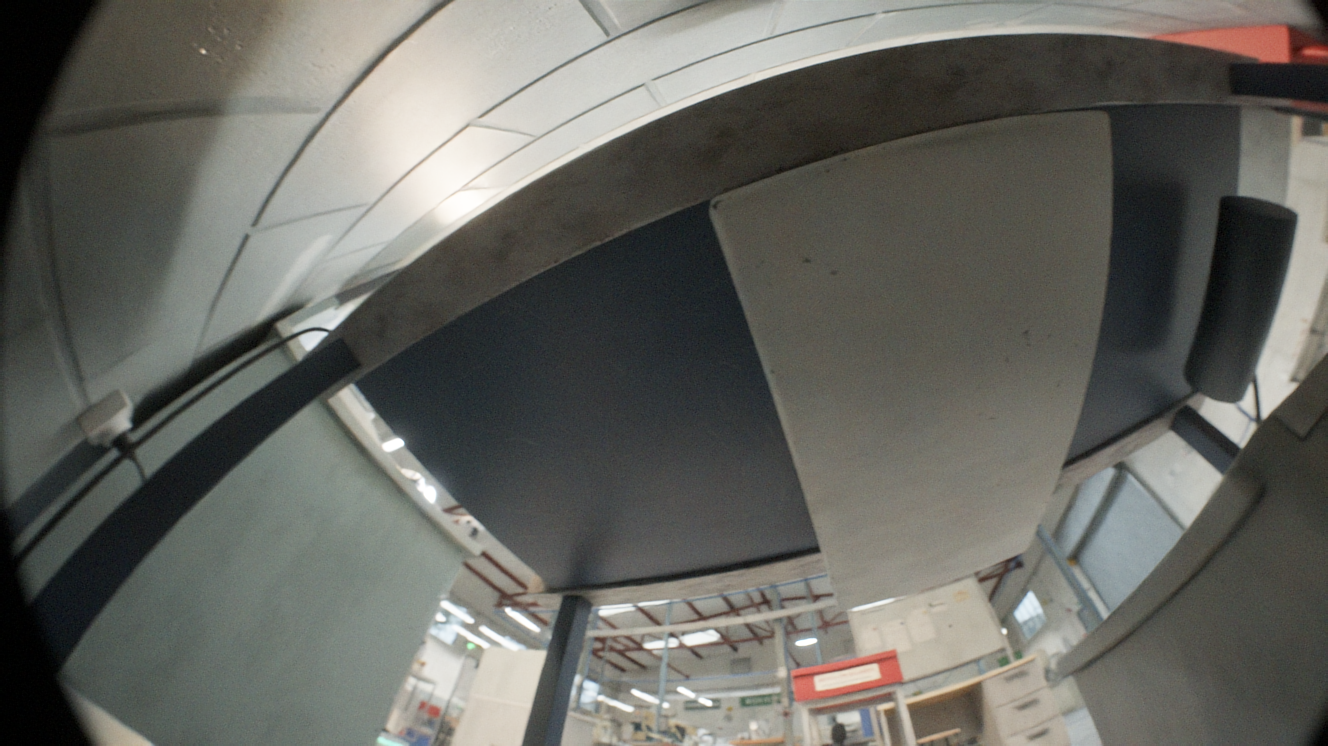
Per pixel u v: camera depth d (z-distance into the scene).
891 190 0.164
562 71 0.318
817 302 0.197
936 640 2.361
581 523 0.485
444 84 0.226
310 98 0.133
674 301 0.312
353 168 0.254
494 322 0.324
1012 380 0.222
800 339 0.210
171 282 0.136
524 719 1.923
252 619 0.260
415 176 0.376
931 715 1.863
